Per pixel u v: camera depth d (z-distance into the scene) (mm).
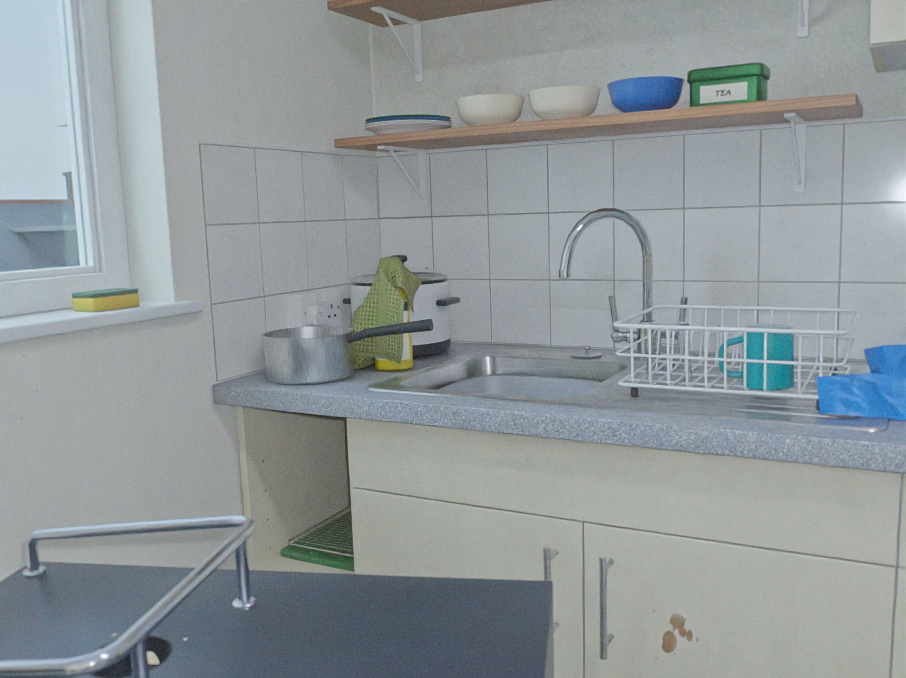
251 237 1721
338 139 1888
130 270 1595
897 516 1123
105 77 1527
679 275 1793
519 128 1679
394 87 2060
